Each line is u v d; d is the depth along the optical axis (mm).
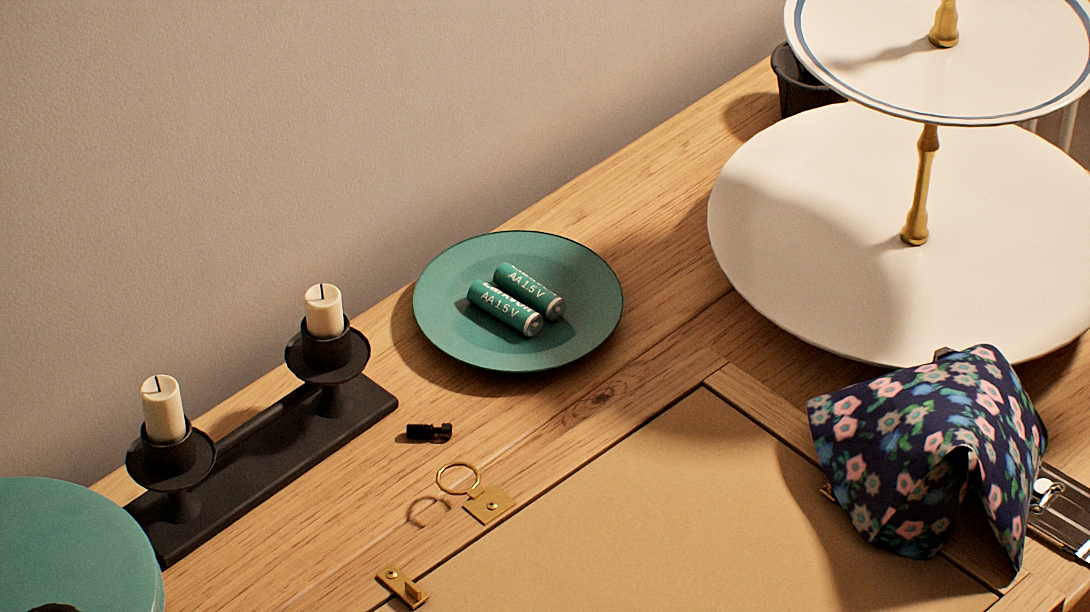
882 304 1207
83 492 1013
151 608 960
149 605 961
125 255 1105
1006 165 1301
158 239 1118
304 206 1193
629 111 1388
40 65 999
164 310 1148
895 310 1203
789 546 1089
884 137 1321
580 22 1301
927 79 1130
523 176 1336
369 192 1230
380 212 1247
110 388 1146
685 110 1393
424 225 1284
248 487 1127
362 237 1245
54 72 1007
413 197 1263
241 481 1130
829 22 1169
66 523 998
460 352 1199
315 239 1214
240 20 1084
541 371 1207
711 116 1388
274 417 1134
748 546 1089
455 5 1205
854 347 1169
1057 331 1180
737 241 1239
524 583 1069
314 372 1140
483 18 1230
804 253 1240
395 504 1129
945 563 1080
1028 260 1236
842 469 1095
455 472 1147
